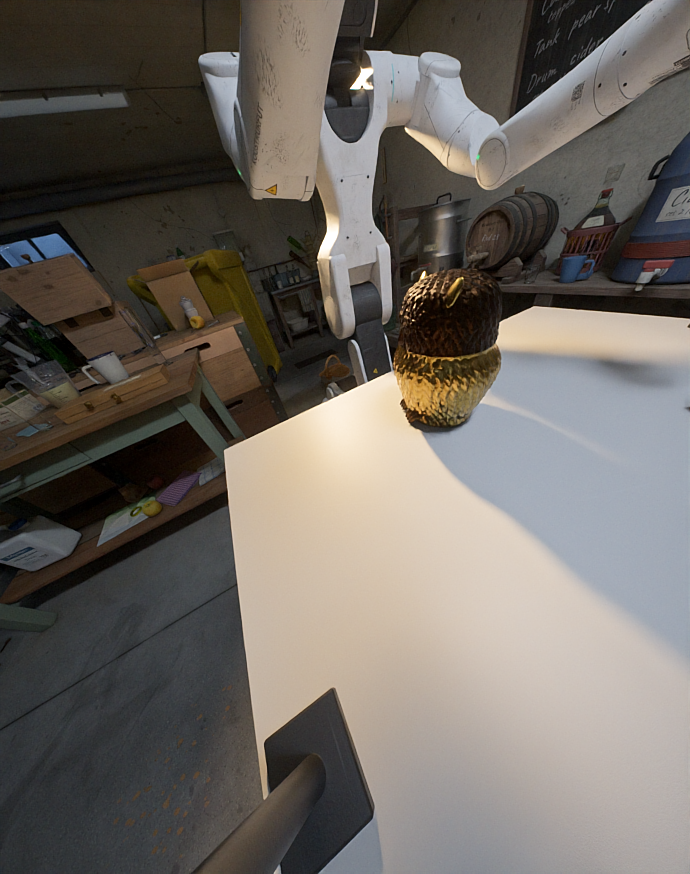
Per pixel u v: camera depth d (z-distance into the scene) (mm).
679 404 292
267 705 162
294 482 338
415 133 478
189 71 1301
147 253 2485
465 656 161
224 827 472
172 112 1566
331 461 356
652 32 204
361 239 564
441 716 141
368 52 378
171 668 728
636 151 835
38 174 1738
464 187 1429
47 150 1542
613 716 125
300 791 100
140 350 1074
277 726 152
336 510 286
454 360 267
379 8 1213
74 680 747
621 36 224
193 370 822
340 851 111
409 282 2243
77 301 883
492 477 273
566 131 302
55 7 853
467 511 248
